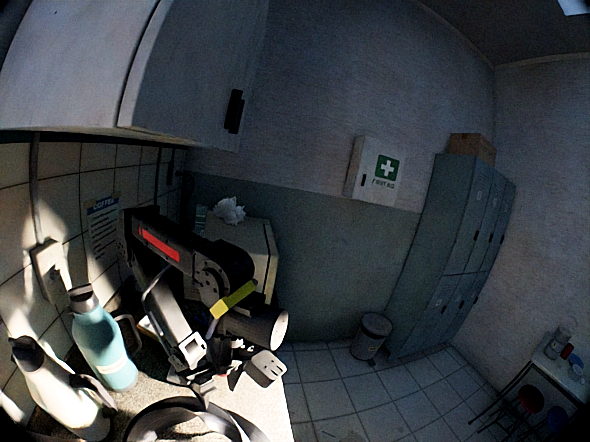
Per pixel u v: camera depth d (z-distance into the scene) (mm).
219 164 1107
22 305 110
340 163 1236
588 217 440
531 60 770
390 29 1067
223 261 243
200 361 412
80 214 317
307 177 1219
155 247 286
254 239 814
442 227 1221
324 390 1068
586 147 427
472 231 1116
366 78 1135
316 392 1046
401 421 761
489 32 875
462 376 1054
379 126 1227
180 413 237
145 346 397
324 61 1067
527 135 1052
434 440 530
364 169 1127
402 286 1490
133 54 91
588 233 427
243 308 238
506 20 609
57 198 235
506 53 962
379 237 1419
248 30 366
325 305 1476
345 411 892
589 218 430
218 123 374
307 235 1306
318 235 1320
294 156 1176
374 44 1083
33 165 155
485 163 1012
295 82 1073
